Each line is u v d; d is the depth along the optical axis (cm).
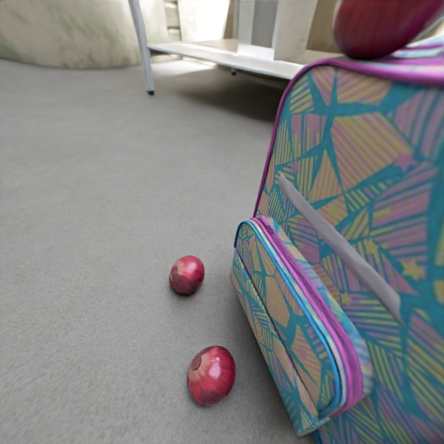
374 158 17.5
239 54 129.8
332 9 155.6
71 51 168.0
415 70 15.6
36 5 156.2
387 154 16.6
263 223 31.0
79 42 169.6
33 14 155.9
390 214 17.1
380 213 17.8
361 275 20.2
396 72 15.8
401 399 19.4
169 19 209.7
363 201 19.0
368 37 17.5
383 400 20.7
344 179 20.4
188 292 45.5
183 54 120.5
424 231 15.2
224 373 32.7
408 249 16.3
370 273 19.4
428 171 14.6
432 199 14.6
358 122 18.3
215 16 197.0
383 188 17.2
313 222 24.9
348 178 20.0
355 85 18.5
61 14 162.3
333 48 162.2
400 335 18.0
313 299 23.1
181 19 215.7
